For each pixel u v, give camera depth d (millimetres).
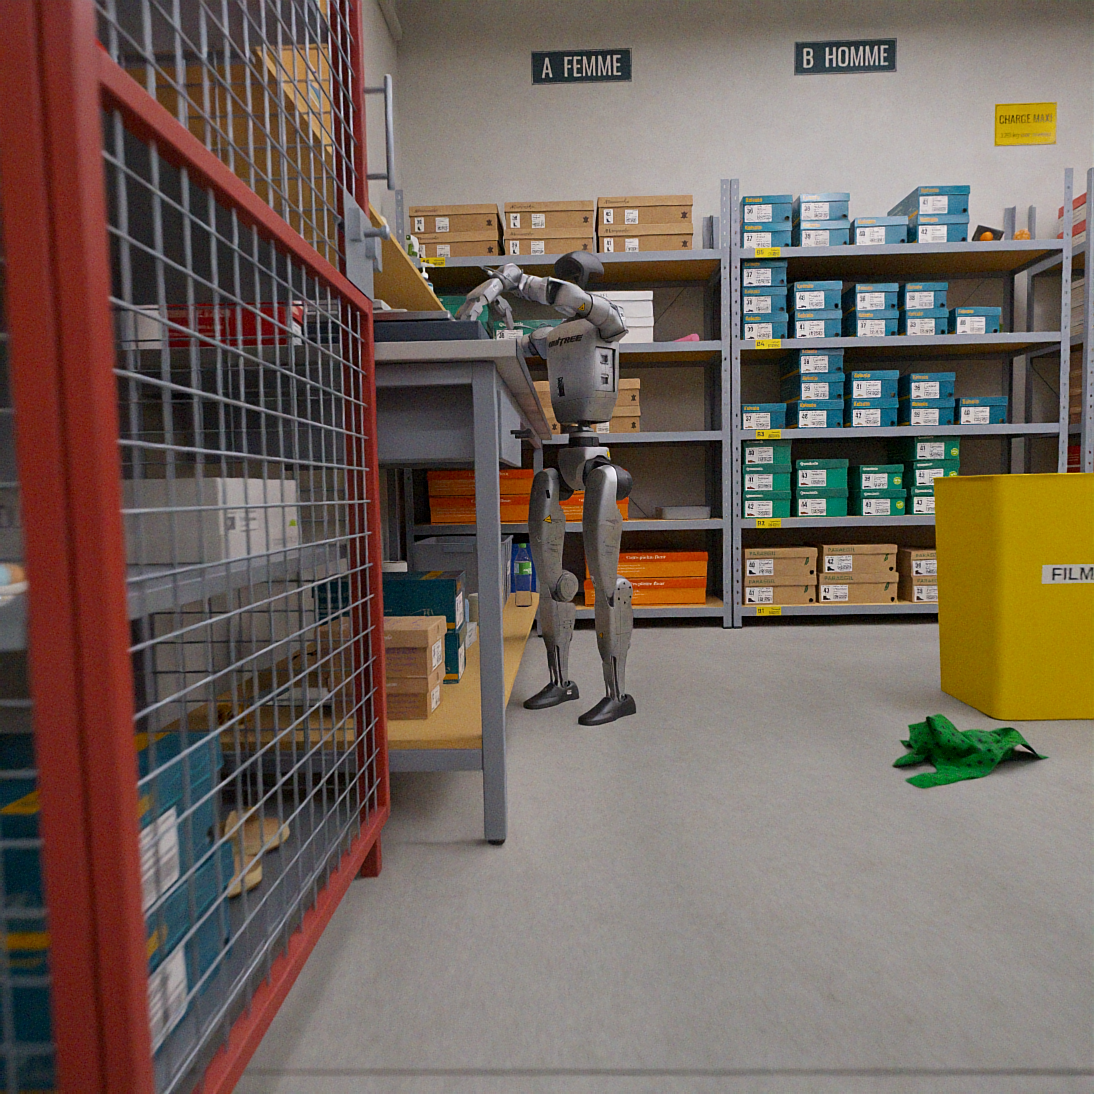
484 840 1479
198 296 1264
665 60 3978
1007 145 3956
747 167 4001
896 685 2561
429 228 3620
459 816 1592
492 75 4007
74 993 555
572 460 2281
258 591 2129
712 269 3840
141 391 1416
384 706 1301
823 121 3976
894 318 3588
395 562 2616
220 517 979
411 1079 878
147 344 1594
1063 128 3947
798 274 3962
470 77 4010
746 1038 932
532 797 1683
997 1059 889
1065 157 3955
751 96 3978
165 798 764
